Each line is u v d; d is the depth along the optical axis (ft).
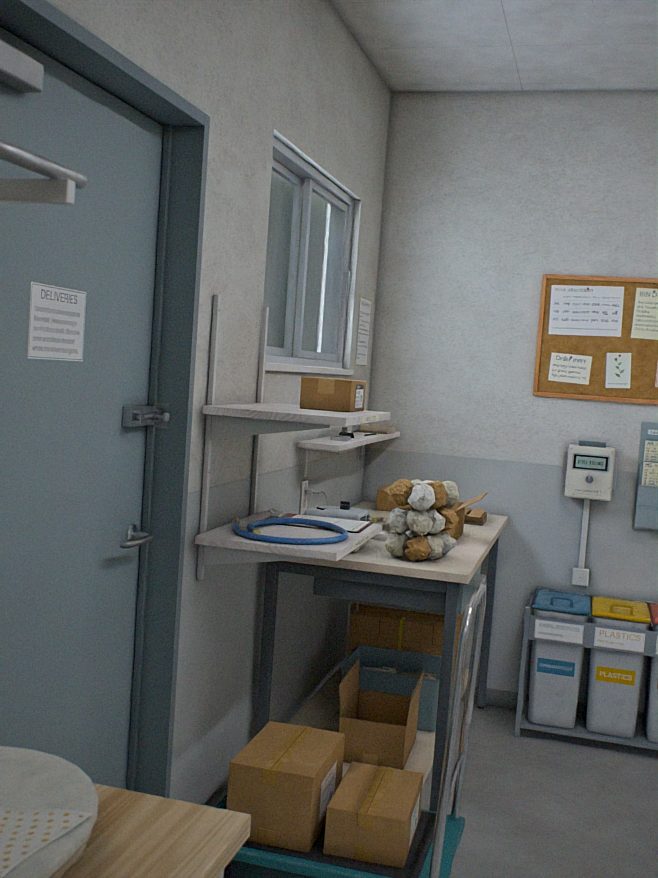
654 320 13.103
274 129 9.344
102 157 6.844
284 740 9.046
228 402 8.779
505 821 10.314
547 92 13.358
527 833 10.073
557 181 13.384
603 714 12.585
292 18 9.553
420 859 8.359
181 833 3.591
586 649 13.600
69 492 6.805
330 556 7.816
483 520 12.704
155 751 8.072
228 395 8.764
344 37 11.378
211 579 8.735
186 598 8.212
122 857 3.389
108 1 6.147
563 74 12.602
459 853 9.546
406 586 9.645
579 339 13.381
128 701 8.015
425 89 13.684
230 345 8.705
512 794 11.004
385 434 13.234
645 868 9.508
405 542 9.897
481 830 10.068
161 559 7.966
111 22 6.206
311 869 8.141
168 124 7.699
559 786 11.316
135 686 8.035
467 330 13.820
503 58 12.146
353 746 10.252
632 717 12.499
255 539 8.090
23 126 5.902
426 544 9.818
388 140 13.982
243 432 8.198
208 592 8.692
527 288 13.566
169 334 7.843
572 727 12.744
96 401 7.064
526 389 13.642
